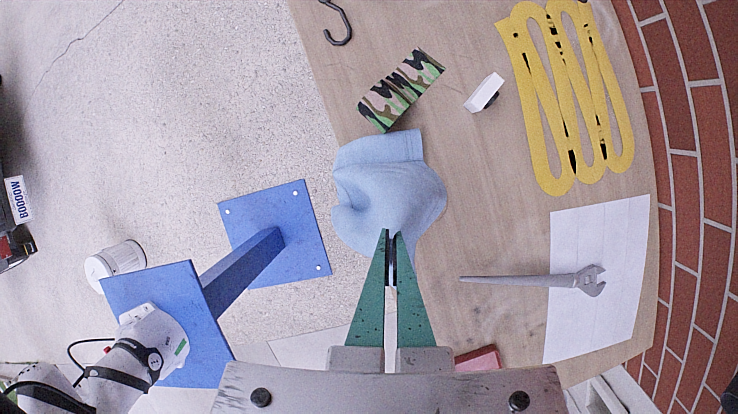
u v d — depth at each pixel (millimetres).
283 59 1209
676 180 348
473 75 394
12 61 1298
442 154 422
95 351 1761
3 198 1085
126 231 1469
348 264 1386
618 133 387
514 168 417
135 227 1456
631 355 470
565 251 436
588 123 388
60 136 1385
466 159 421
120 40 1230
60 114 1353
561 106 387
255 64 1222
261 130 1284
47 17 1210
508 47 377
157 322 582
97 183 1424
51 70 1294
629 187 403
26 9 1196
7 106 1384
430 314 478
